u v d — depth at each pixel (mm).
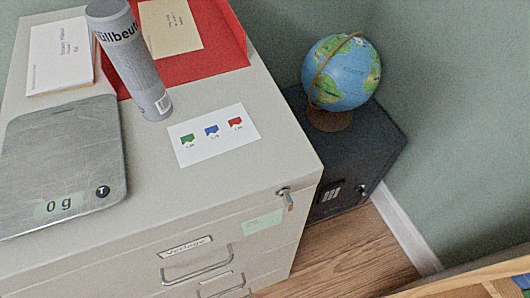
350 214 1420
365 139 1004
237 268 727
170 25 616
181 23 619
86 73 527
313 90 860
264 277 986
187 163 416
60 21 630
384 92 1128
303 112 1089
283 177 397
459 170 897
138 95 412
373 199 1441
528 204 732
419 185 1100
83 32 603
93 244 356
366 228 1376
